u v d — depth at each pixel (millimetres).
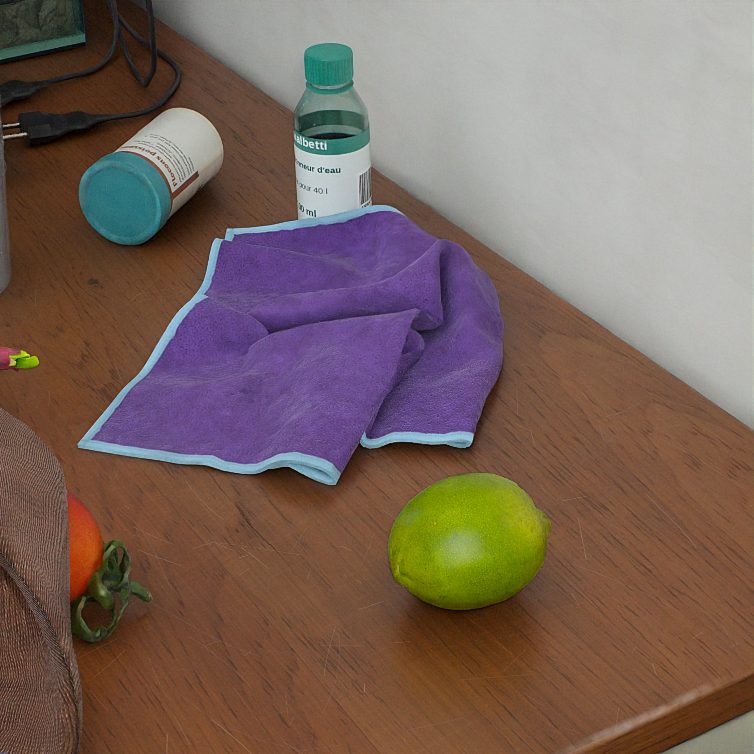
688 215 874
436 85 1060
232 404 851
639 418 852
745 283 849
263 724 670
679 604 727
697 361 903
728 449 826
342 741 661
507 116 999
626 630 713
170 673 697
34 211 1074
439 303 897
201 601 736
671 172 876
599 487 802
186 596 740
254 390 863
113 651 710
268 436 834
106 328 943
